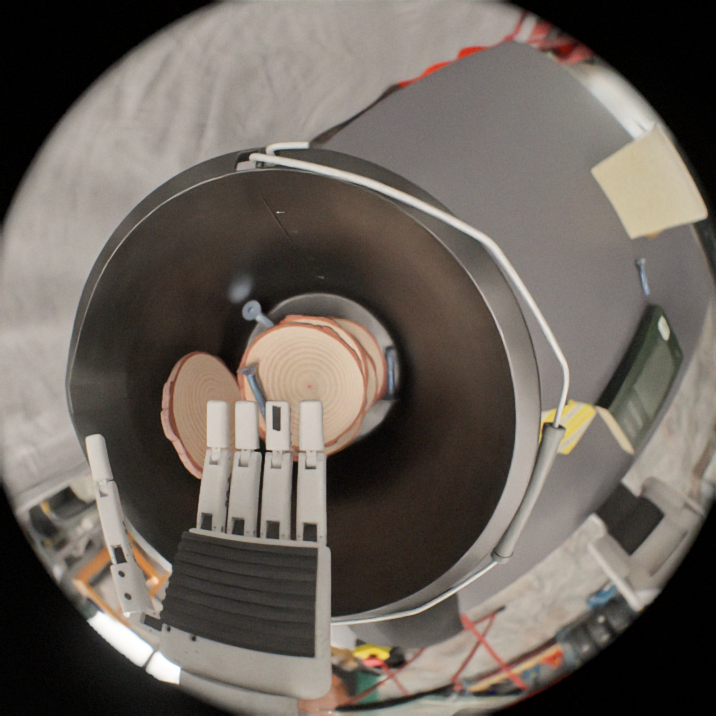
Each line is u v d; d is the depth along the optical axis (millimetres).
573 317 373
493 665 1447
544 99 324
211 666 51
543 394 389
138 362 211
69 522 968
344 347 292
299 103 275
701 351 1031
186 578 88
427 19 191
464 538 149
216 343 326
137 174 182
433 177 365
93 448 118
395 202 122
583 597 1295
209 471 147
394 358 363
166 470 224
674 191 179
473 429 179
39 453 241
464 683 1387
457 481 185
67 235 148
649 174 212
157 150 173
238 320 346
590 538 1224
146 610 68
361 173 122
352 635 472
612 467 394
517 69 317
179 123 166
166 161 195
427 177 366
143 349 213
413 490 237
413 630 335
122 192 184
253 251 231
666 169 169
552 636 1374
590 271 363
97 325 155
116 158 143
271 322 368
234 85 181
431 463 234
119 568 80
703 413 1069
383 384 374
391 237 155
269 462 153
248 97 210
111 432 180
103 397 179
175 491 219
